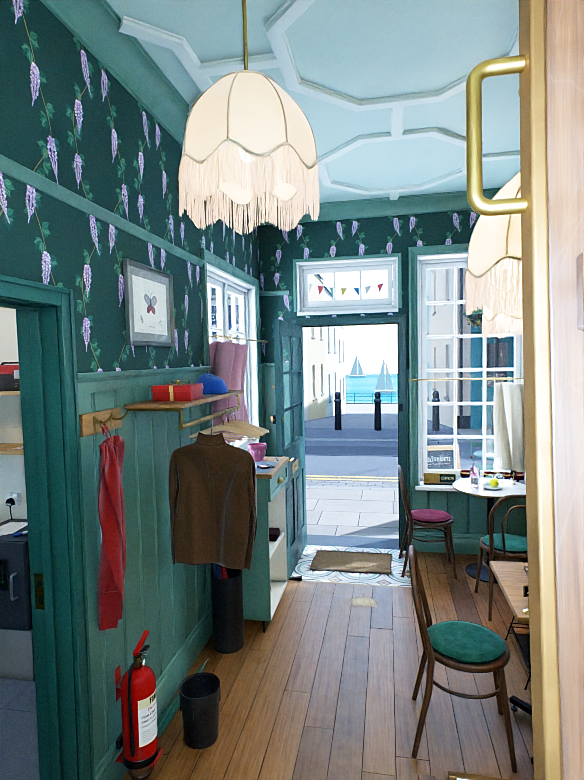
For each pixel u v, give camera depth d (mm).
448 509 4738
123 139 2374
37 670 2000
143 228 2556
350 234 4735
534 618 376
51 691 1975
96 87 2160
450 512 4735
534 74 376
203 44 2291
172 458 2731
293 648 3244
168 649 2803
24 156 1726
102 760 2153
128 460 2386
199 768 2320
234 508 2661
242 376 3729
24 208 1721
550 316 373
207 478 2732
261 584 3418
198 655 3186
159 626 2697
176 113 2841
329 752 2395
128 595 2378
